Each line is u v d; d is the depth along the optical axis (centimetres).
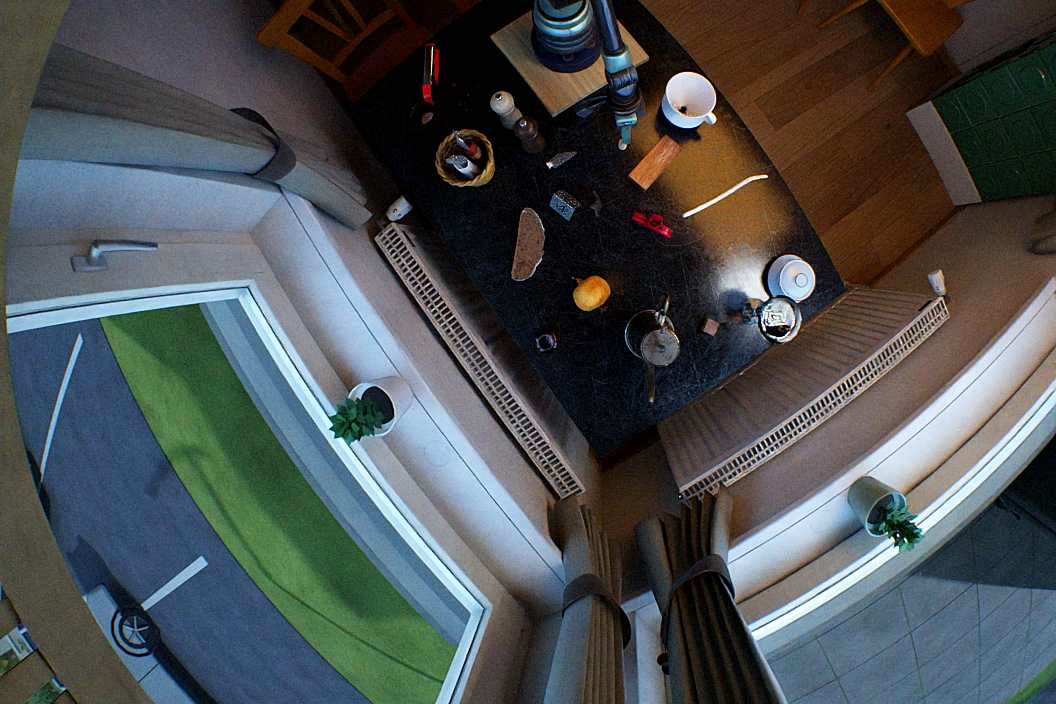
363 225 120.2
